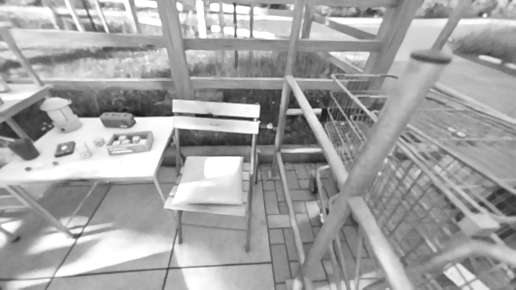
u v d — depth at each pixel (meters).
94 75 2.921
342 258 0.999
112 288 1.029
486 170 0.436
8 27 4.426
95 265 1.107
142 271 1.089
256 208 1.411
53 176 0.842
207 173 1.001
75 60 3.418
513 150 0.506
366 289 0.624
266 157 1.735
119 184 1.541
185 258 1.143
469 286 0.399
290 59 1.043
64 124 1.041
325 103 2.411
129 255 1.148
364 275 1.108
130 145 0.932
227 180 0.974
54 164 0.882
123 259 1.132
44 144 0.996
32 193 1.047
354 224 1.339
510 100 2.907
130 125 1.108
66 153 0.933
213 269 1.105
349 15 9.408
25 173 0.851
